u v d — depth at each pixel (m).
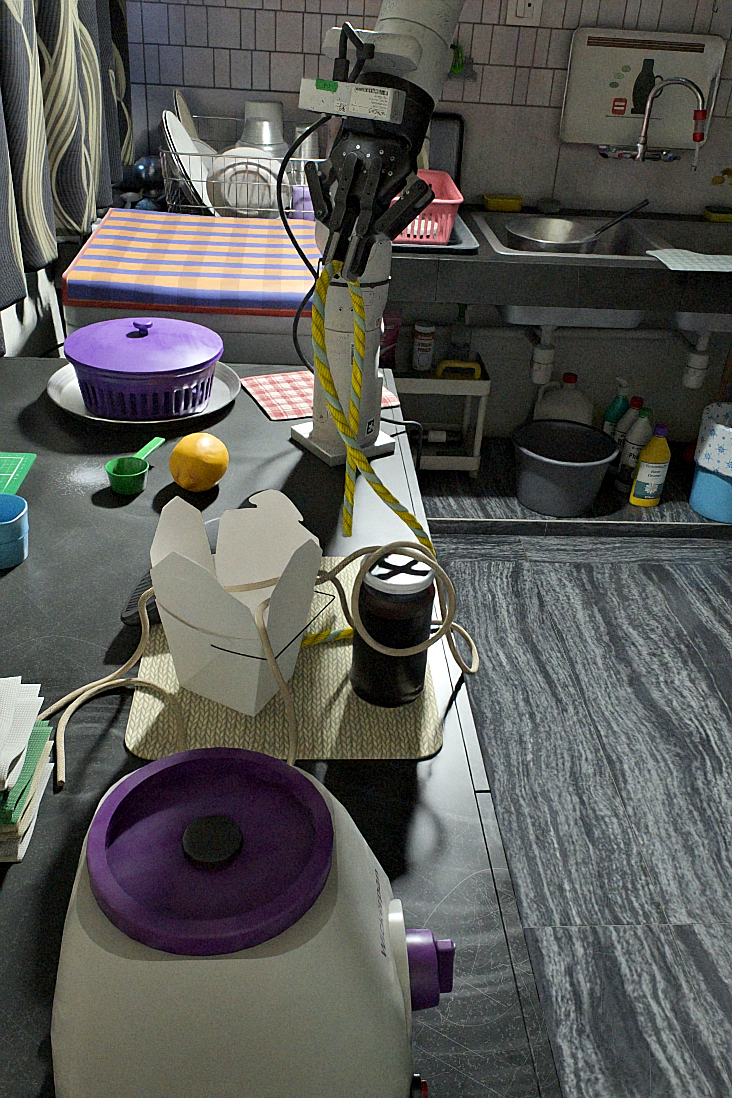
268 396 1.555
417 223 2.525
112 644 0.996
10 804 0.732
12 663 0.961
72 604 1.051
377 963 0.541
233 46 2.638
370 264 1.252
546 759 2.059
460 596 2.567
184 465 1.238
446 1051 0.646
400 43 0.792
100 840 0.524
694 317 2.596
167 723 0.896
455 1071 0.635
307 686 0.953
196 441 1.252
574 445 2.999
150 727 0.890
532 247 2.547
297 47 2.650
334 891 0.523
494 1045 0.652
